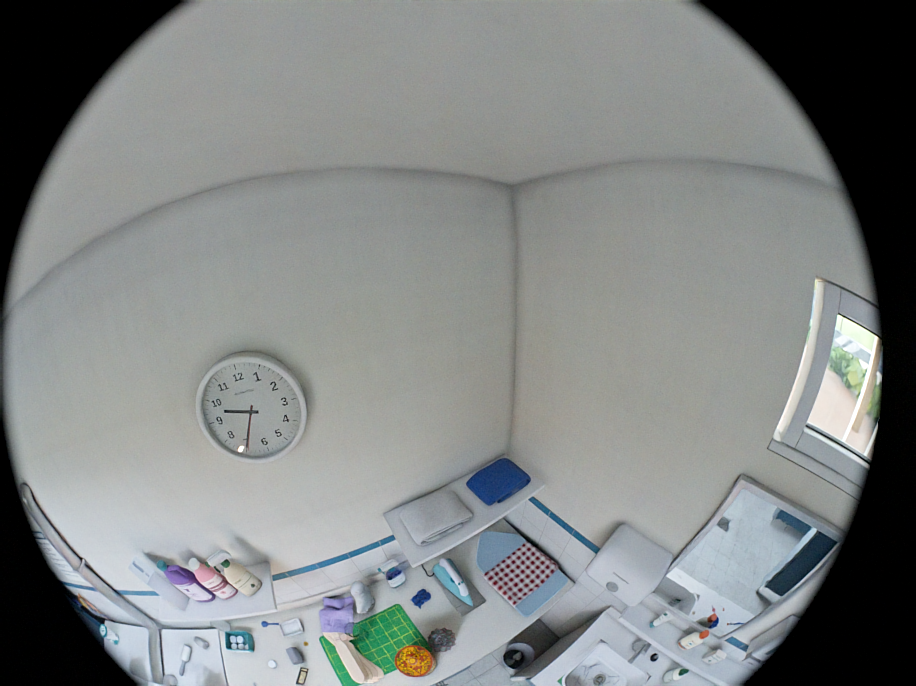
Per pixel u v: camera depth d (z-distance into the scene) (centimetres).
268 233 47.4
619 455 67.0
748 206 20.9
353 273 61.3
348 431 73.2
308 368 62.2
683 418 47.3
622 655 45.3
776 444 22.8
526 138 39.8
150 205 26.0
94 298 23.4
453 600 90.3
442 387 86.4
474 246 76.8
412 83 21.9
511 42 13.3
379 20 9.6
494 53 15.6
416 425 85.5
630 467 63.6
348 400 70.5
